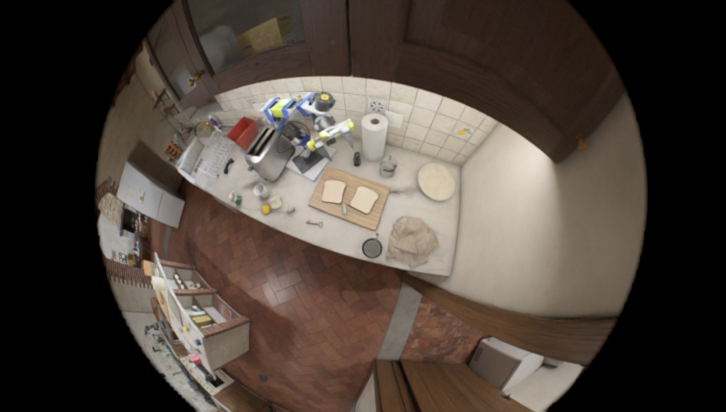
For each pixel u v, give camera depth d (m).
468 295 0.432
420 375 0.731
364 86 0.538
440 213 0.727
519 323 0.153
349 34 0.143
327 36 0.142
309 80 0.539
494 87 0.145
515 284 0.246
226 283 1.217
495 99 0.162
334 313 1.254
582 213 0.091
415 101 0.547
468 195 0.680
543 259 0.184
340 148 0.845
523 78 0.103
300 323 1.176
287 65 0.193
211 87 0.209
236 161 0.815
